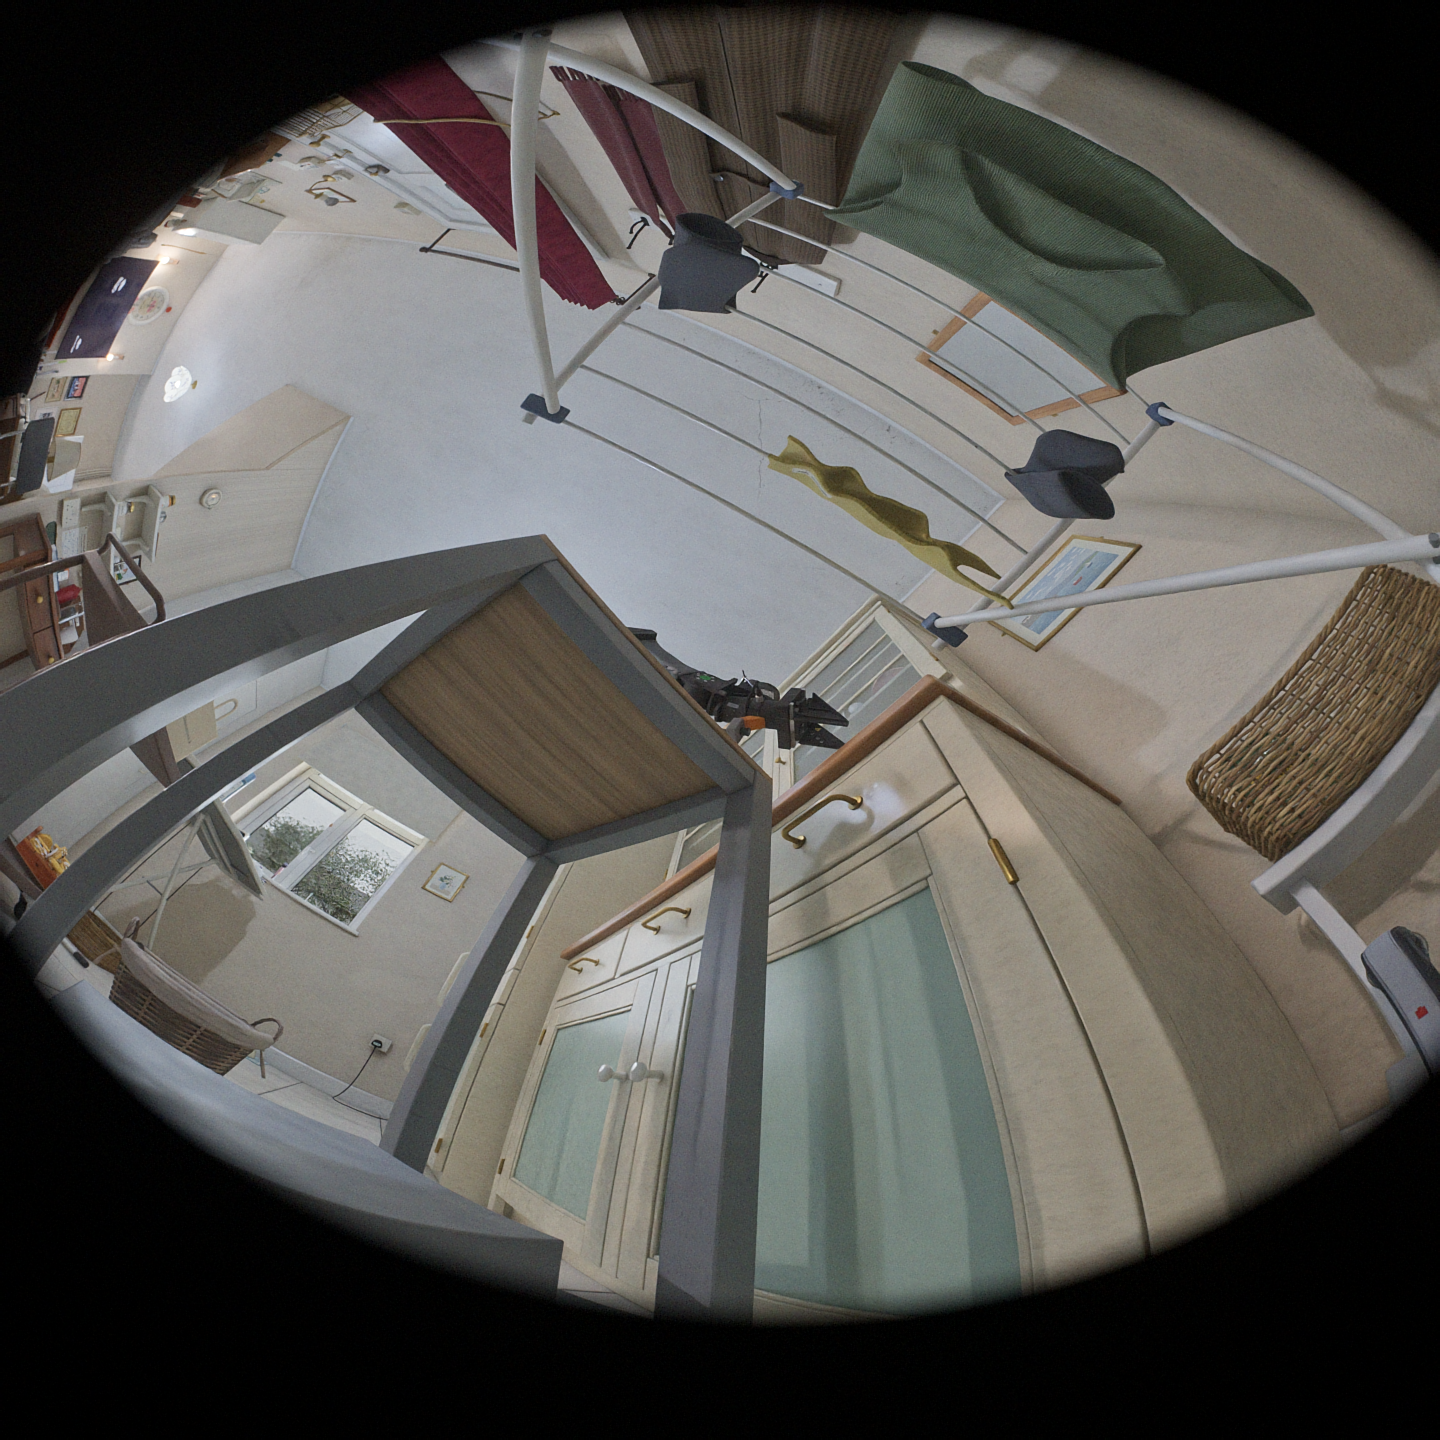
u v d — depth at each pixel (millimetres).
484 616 483
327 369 1560
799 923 420
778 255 713
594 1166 218
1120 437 454
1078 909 216
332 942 1278
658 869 1422
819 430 1892
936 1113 149
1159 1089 80
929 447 1909
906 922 327
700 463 1970
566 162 423
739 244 262
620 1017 522
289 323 1306
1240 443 259
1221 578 222
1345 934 124
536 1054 585
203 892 940
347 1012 997
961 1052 187
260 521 1633
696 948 528
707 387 1800
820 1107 202
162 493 864
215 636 117
